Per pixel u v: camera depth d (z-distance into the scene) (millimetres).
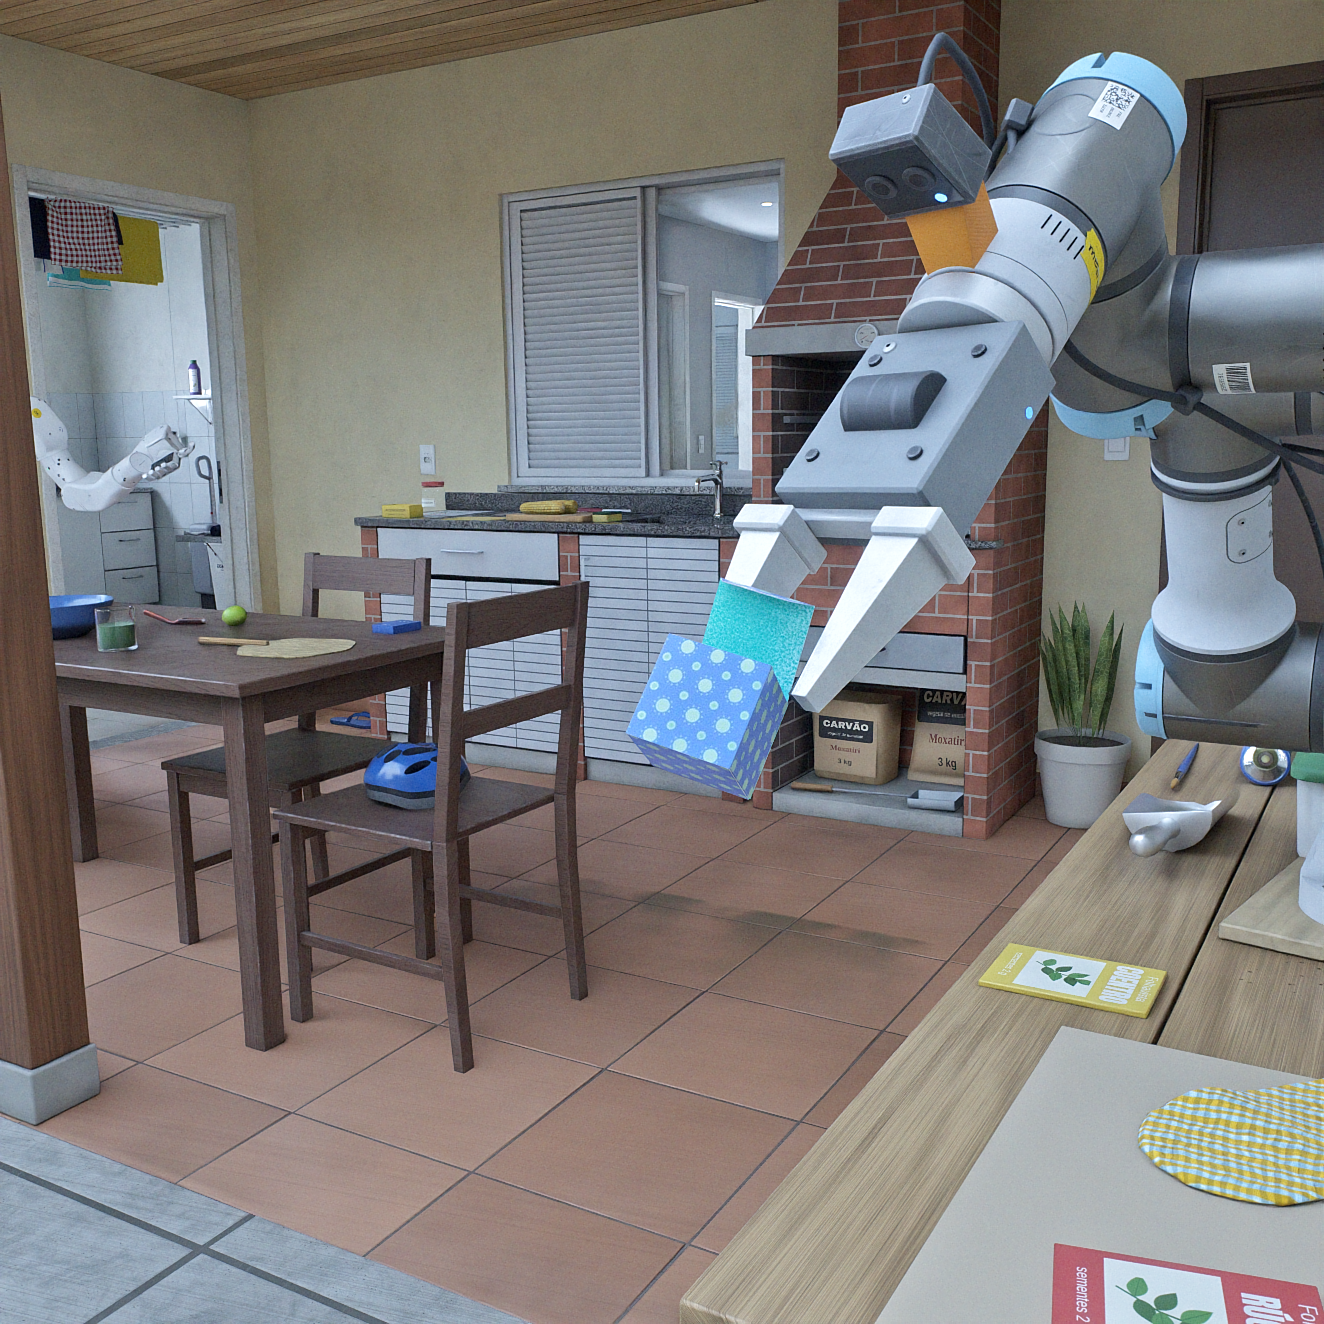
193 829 4123
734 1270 551
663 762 460
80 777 3783
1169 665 914
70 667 2675
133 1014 2802
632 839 3953
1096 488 4122
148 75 5200
